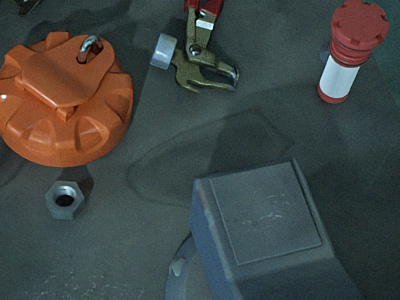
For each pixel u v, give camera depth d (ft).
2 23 2.841
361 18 2.498
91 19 2.882
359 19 2.496
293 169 2.275
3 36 2.816
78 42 2.623
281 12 2.972
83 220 2.523
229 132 2.716
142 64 2.812
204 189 2.222
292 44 2.909
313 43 2.919
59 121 2.511
